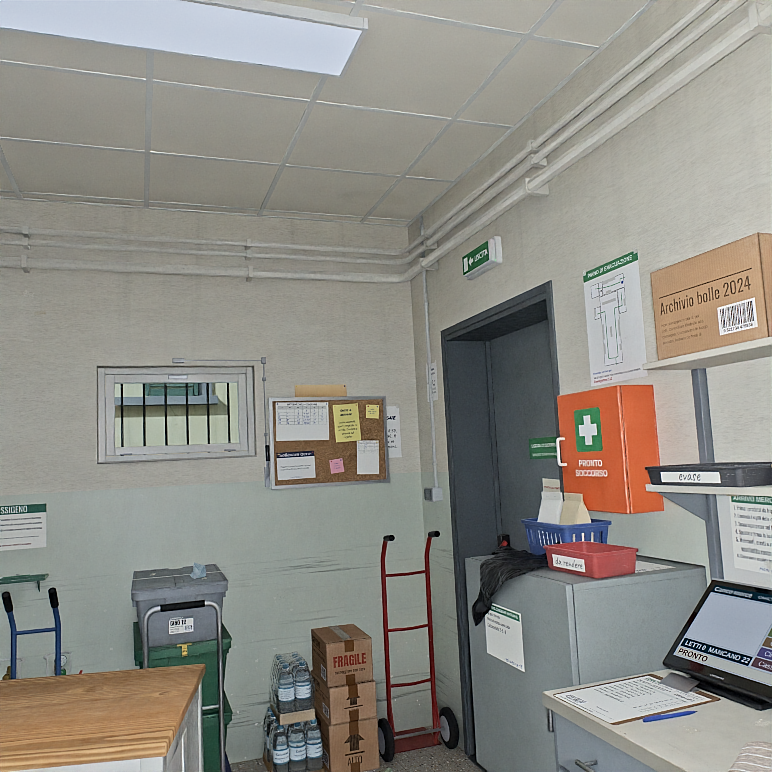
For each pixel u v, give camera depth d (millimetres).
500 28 2308
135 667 3466
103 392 3616
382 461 4000
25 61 2363
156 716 1719
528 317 3192
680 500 1951
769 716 1538
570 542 2209
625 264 2352
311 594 3795
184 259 3771
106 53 2340
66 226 3591
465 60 2485
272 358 3870
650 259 2238
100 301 3605
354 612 3862
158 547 3564
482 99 2764
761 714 1552
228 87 2586
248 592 3686
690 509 1959
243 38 2237
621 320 2375
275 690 3463
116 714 1747
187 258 3777
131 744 1550
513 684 2155
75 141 2948
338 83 2596
